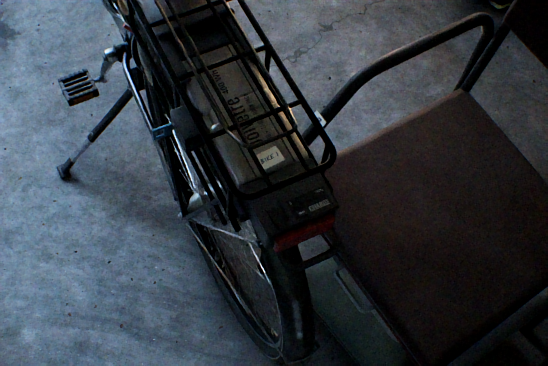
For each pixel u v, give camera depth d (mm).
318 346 1373
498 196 1463
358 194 1431
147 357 1748
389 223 1409
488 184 1473
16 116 2015
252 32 2233
